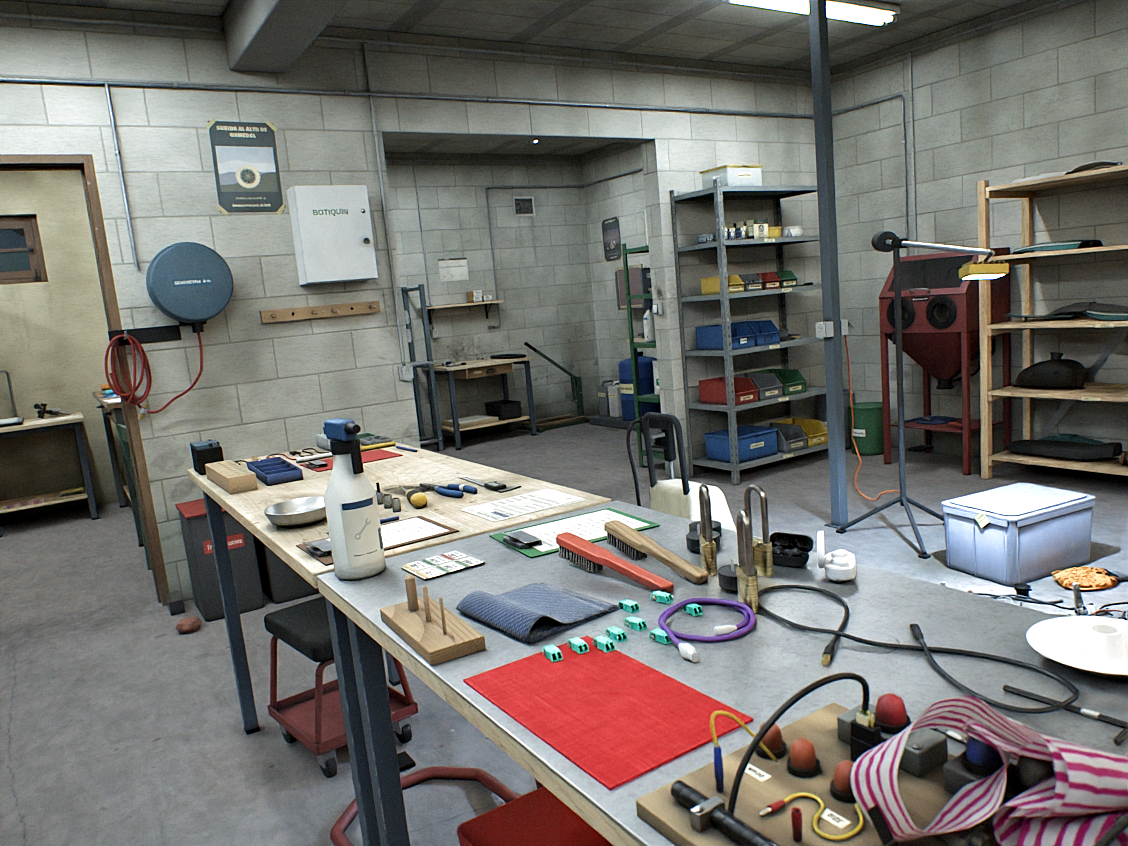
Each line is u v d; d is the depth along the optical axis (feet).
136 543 17.103
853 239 19.585
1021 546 10.520
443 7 13.135
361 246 13.633
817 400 19.844
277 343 13.532
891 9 14.917
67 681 10.378
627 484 18.353
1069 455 14.818
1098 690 2.525
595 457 21.741
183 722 9.012
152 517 12.762
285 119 13.268
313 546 4.758
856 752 2.184
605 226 27.711
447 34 14.462
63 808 7.516
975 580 10.965
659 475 18.947
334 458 4.251
